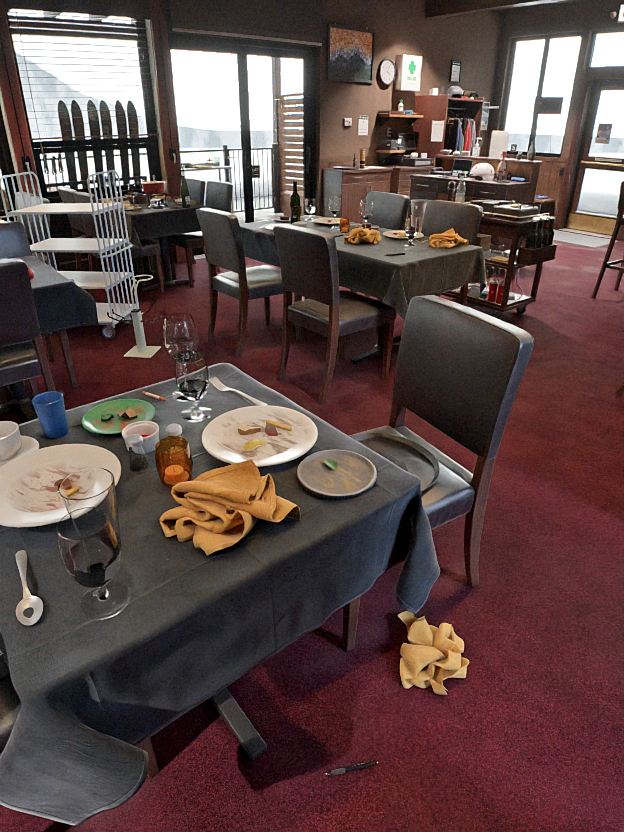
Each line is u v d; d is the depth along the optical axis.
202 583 0.844
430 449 1.711
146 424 1.221
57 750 0.689
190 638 0.815
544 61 7.571
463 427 1.522
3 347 2.480
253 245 3.748
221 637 0.865
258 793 1.230
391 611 1.714
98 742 0.716
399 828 1.161
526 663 1.537
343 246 3.170
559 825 1.156
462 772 1.268
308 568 0.947
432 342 1.580
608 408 2.941
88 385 3.205
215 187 5.053
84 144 5.044
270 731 1.365
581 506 2.180
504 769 1.272
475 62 7.736
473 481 1.537
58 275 2.601
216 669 0.895
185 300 4.745
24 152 4.627
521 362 1.350
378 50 6.579
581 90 7.242
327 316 2.881
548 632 1.632
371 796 1.223
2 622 0.762
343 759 1.301
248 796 1.224
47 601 0.809
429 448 1.716
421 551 1.117
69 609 0.797
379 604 1.740
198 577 0.857
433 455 1.638
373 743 1.336
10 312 2.211
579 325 4.177
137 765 0.755
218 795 1.225
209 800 1.214
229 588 0.826
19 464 1.060
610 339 3.906
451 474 1.574
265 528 0.963
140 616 0.785
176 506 1.018
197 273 5.609
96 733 0.719
